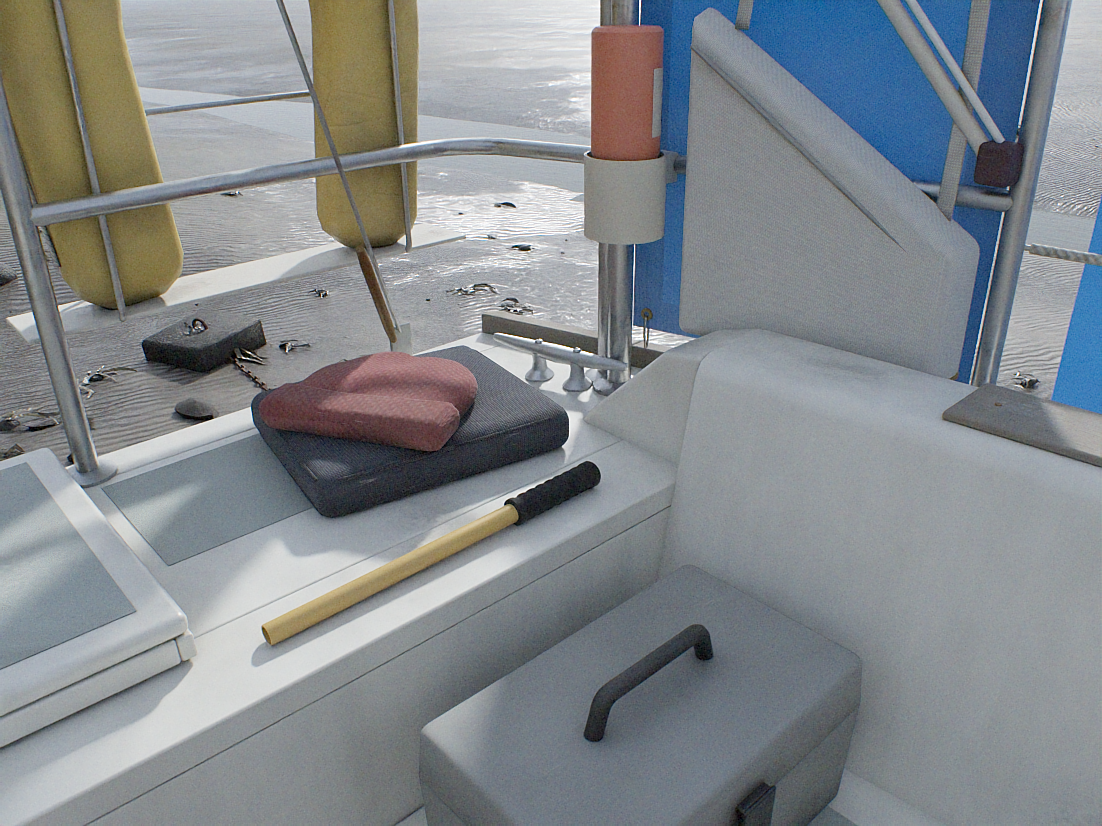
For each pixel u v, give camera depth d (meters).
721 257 0.978
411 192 1.188
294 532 0.874
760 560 0.899
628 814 0.624
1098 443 0.714
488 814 0.646
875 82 0.899
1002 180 0.820
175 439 1.055
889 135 0.912
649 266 1.126
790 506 0.867
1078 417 0.757
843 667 0.755
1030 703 0.739
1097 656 0.698
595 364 1.139
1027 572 0.726
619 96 0.921
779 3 0.918
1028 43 0.814
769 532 0.888
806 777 0.753
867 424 0.804
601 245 1.116
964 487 0.752
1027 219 0.849
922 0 0.847
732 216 0.953
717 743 0.682
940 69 0.824
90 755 0.617
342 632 0.738
